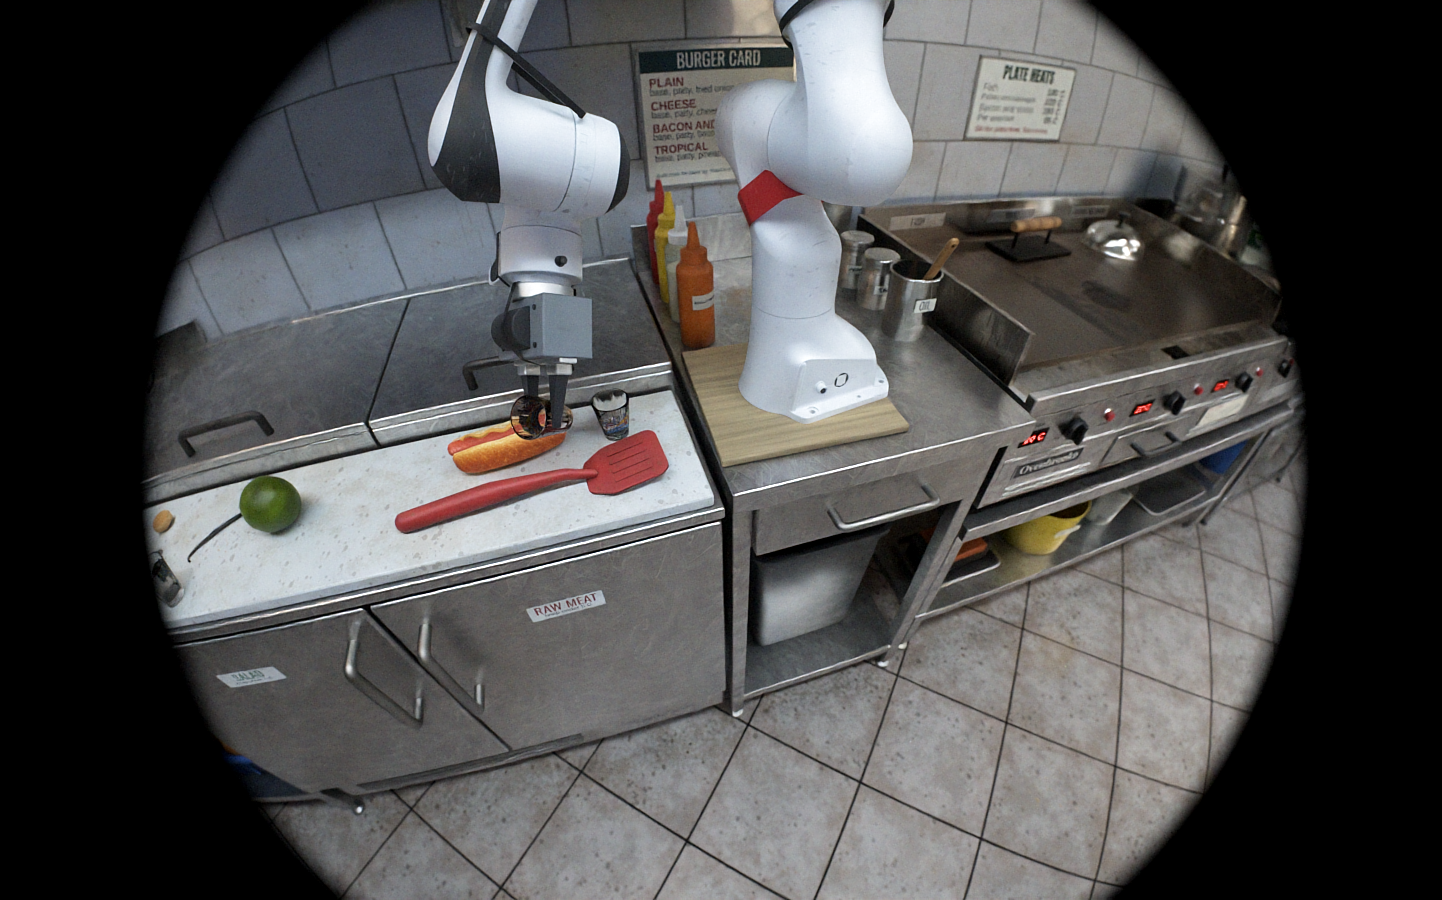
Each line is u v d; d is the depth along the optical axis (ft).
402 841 3.421
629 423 2.378
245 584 1.724
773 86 1.668
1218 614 4.634
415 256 3.089
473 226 3.089
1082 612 4.783
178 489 2.043
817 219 1.954
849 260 3.239
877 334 2.932
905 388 2.550
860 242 3.144
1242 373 3.171
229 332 2.941
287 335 2.831
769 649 4.184
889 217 3.688
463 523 1.952
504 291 3.099
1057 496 3.309
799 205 1.937
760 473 2.130
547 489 2.079
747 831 3.568
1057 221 3.778
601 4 2.497
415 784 3.743
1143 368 2.674
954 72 3.269
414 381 2.413
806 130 1.526
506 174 1.331
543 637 2.313
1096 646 4.513
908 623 3.912
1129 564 5.162
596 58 2.679
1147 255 3.987
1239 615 4.591
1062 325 3.031
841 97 1.440
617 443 2.210
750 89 1.720
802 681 4.406
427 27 2.300
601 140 1.429
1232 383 3.227
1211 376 3.035
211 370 2.597
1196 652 4.364
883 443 2.256
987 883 3.217
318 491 2.080
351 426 2.183
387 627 1.953
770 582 3.417
